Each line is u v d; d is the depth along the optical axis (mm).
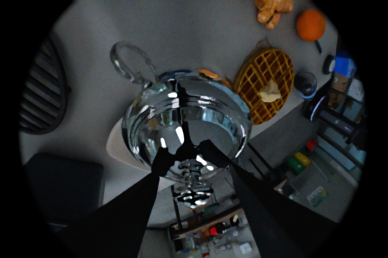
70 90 120
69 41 91
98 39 104
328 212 1882
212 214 3269
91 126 165
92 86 133
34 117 104
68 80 115
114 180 258
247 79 183
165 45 136
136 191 57
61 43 87
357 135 882
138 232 51
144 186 64
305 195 2534
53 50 78
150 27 117
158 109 51
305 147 3214
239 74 185
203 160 51
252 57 169
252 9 128
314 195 2380
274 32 157
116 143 176
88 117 155
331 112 1222
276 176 1164
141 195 60
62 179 142
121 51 123
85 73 121
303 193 2601
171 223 3436
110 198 303
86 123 159
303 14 124
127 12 98
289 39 170
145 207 61
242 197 56
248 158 2028
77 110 142
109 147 164
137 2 95
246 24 142
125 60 131
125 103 164
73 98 131
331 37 185
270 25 134
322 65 238
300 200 2534
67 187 139
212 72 63
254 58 165
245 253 2316
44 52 75
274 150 2253
